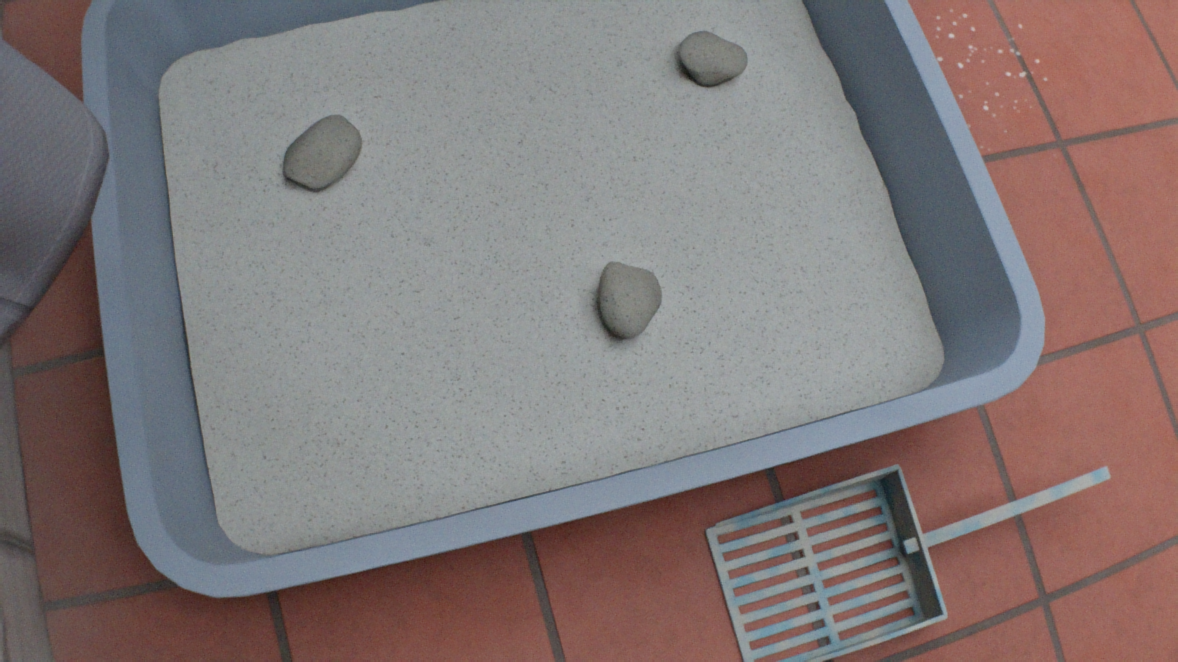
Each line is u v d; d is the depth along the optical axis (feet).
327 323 1.975
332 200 2.070
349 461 1.890
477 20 2.255
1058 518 2.077
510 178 2.105
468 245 2.062
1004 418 2.149
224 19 2.146
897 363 2.036
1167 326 2.260
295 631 1.898
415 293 2.021
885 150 2.174
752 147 2.188
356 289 2.010
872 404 2.025
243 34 2.200
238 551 1.788
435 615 1.930
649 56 2.241
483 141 2.134
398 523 1.873
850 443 1.734
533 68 2.217
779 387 1.990
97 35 1.914
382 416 1.916
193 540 1.674
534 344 1.995
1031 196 2.352
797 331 2.032
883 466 2.094
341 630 1.906
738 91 2.222
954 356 2.028
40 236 0.991
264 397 1.921
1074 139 2.423
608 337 2.017
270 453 1.886
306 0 2.172
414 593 1.942
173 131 2.115
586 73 2.217
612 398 1.972
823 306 2.058
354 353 1.960
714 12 2.296
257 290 1.983
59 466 1.968
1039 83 2.474
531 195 2.097
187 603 1.898
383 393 1.935
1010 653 1.968
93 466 1.975
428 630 1.919
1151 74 2.529
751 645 1.949
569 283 2.043
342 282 2.010
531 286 2.032
